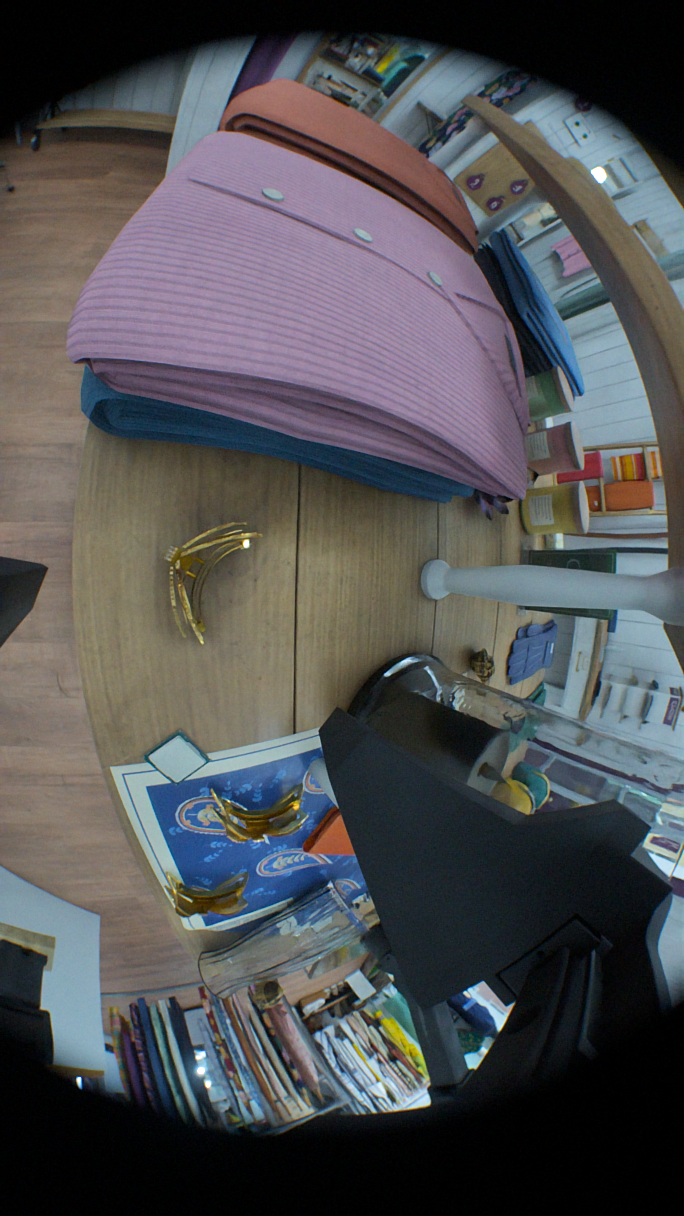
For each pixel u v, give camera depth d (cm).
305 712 22.0
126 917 68.6
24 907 37.0
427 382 11.8
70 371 58.9
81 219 39.7
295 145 8.0
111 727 14.8
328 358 9.4
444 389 12.4
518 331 29.8
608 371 99.6
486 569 22.0
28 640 61.3
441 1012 12.6
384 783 5.7
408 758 5.8
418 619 27.7
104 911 63.7
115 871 70.1
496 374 15.4
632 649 106.7
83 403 10.5
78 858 62.9
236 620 18.9
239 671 19.2
